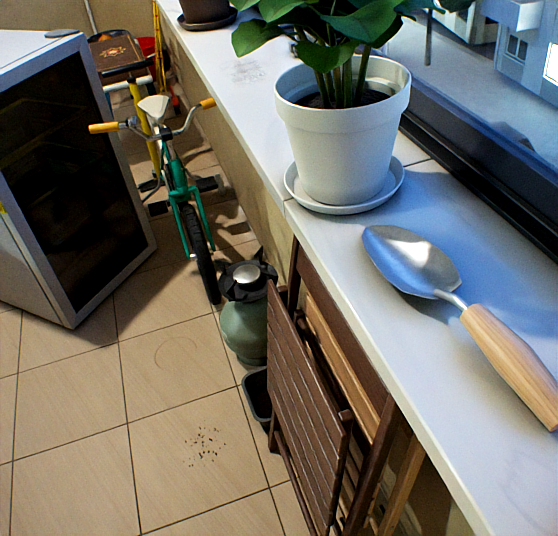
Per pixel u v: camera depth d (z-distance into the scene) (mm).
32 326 1839
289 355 923
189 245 2094
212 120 2339
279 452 1376
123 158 1794
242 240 2081
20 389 1629
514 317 443
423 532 1036
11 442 1485
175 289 1903
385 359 425
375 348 436
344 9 436
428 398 393
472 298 465
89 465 1407
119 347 1719
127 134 2926
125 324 1795
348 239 546
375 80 588
